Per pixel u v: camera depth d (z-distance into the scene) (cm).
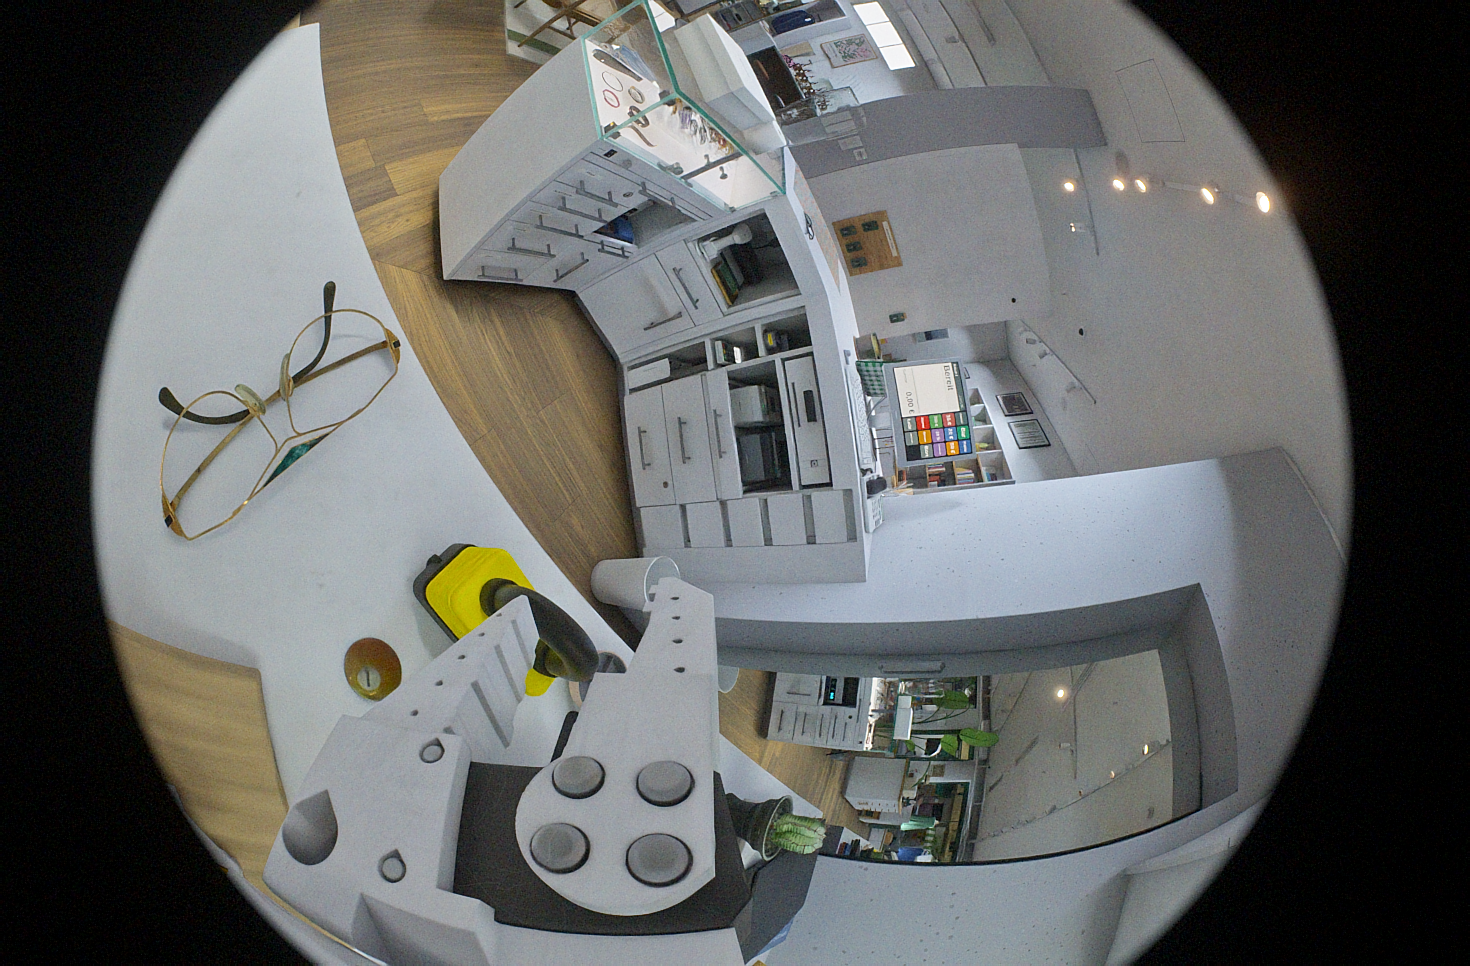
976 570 103.2
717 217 105.2
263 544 8.3
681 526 151.5
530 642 9.4
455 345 101.6
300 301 9.5
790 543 130.8
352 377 12.7
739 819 32.1
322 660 9.9
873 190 208.0
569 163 61.4
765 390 148.3
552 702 21.0
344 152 50.1
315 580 10.5
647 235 114.3
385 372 14.3
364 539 13.1
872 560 125.1
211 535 5.8
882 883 47.7
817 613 117.4
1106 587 73.7
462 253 82.8
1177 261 91.5
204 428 5.6
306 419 10.6
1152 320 143.8
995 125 139.8
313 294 10.1
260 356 8.0
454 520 17.6
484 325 110.9
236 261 5.4
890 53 350.4
